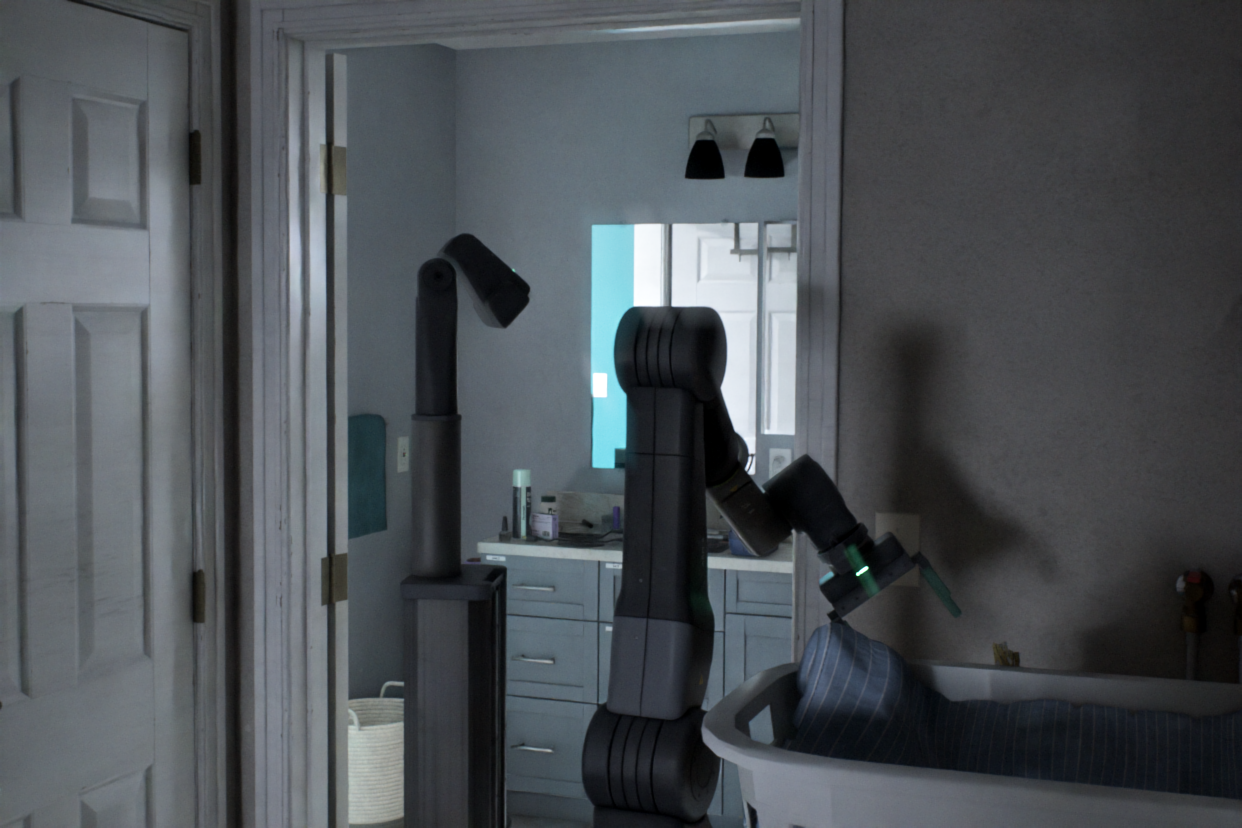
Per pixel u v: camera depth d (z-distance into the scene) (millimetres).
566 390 5402
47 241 2462
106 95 2585
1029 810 1067
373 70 4965
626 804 1687
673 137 5220
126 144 2631
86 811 2594
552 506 5273
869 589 1987
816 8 2496
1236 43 2296
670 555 1694
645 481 1705
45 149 2452
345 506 3055
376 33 2802
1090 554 2406
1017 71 2405
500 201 5450
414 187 5231
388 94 5055
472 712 1673
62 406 2504
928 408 2480
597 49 5297
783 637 4612
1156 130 2341
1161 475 2364
